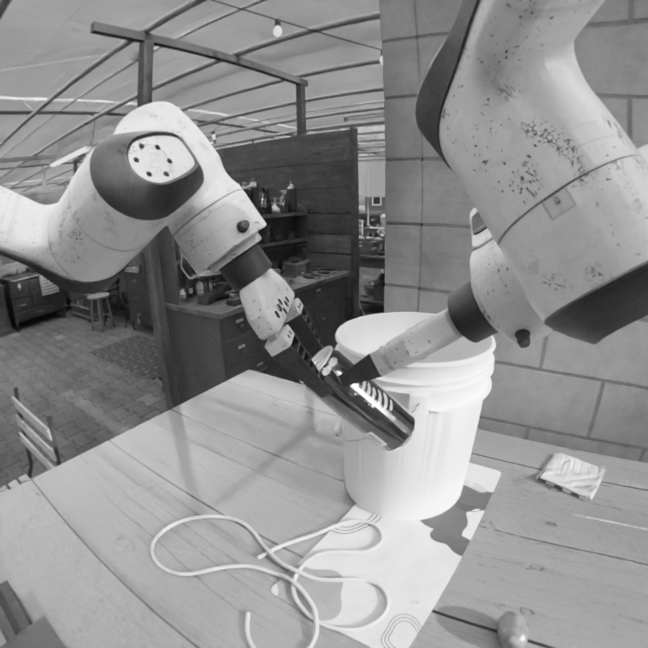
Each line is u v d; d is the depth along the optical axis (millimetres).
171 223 368
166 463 930
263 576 614
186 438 1043
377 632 494
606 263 137
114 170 264
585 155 138
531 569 574
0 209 276
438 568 610
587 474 788
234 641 479
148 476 875
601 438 1012
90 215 278
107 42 2319
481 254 283
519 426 1160
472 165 181
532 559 596
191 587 578
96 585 548
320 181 3349
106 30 1640
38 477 818
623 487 727
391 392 650
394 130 1122
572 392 1039
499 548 638
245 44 2839
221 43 2765
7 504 703
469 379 632
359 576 609
